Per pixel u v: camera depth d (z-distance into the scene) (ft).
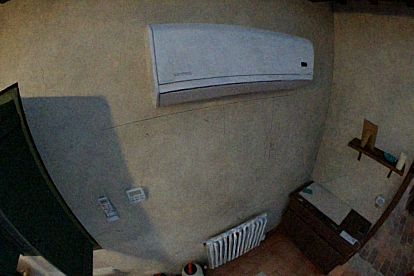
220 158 3.185
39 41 1.154
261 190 4.295
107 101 1.955
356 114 3.501
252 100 2.974
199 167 3.052
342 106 3.870
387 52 2.094
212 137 2.916
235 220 4.377
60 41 1.332
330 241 3.487
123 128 2.194
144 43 1.810
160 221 3.189
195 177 3.106
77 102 1.763
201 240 4.116
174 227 3.443
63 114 1.716
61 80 1.546
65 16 1.211
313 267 4.285
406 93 1.941
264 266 4.798
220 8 2.048
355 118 3.558
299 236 4.816
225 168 3.350
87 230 2.496
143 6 1.638
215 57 1.677
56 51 1.358
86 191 2.249
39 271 2.122
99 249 2.863
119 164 2.361
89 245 2.432
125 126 2.196
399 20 1.392
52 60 1.375
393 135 2.521
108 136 2.134
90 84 1.765
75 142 1.928
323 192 4.808
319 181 5.181
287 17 2.557
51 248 1.329
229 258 4.528
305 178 5.389
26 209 1.148
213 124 2.821
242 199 4.072
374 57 2.500
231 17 2.176
